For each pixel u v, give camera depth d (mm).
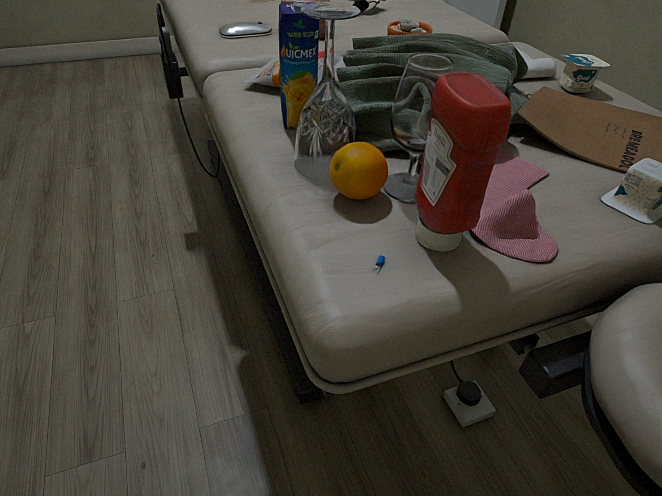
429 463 1010
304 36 595
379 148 630
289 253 496
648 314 451
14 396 1094
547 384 492
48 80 2440
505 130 389
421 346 449
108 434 1034
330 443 1035
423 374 1177
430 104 440
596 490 979
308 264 476
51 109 2195
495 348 1245
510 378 1177
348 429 1061
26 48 2541
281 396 1118
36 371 1146
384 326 428
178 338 1235
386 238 507
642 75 1821
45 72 2517
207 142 1873
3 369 1147
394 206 551
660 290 479
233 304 1330
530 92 818
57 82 2425
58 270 1407
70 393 1105
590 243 512
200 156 1925
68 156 1890
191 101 2310
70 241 1507
